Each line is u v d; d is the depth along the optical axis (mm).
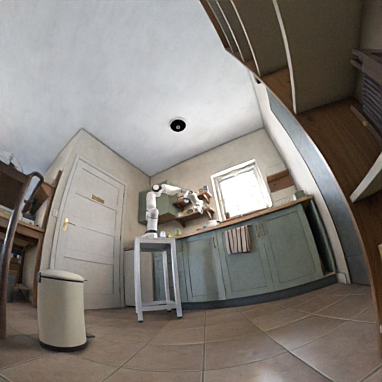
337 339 293
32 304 1027
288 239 1406
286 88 546
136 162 3171
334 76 330
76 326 483
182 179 3156
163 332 842
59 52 1115
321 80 353
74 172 1944
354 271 757
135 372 343
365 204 286
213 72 1807
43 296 454
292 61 316
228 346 543
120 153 2884
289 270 1289
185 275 1755
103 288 1783
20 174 430
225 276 1550
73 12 774
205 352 513
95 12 872
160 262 1989
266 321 772
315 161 1113
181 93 2047
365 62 138
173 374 346
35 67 1118
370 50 128
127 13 995
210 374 334
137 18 1075
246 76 1867
